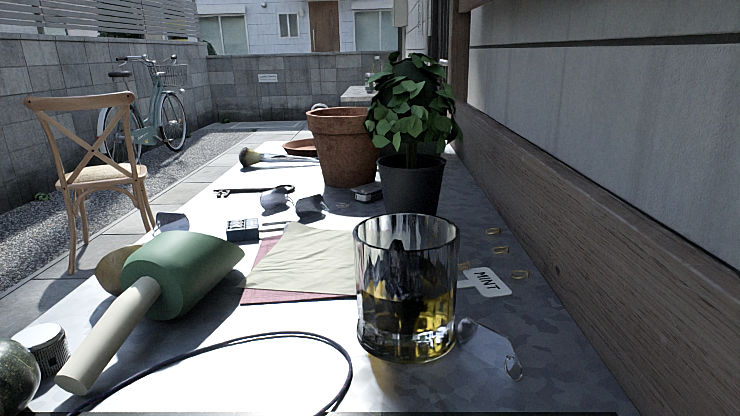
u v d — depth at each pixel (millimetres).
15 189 3512
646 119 418
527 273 469
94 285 483
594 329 361
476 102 1188
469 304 427
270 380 335
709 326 232
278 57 7287
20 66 3583
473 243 560
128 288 379
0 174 3377
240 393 323
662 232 292
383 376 336
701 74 345
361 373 339
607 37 489
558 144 631
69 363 319
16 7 3590
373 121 611
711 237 337
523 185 541
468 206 692
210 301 445
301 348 371
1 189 3384
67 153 4093
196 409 310
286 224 603
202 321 412
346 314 417
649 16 411
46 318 424
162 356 366
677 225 376
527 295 440
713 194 334
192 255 407
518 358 351
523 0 778
